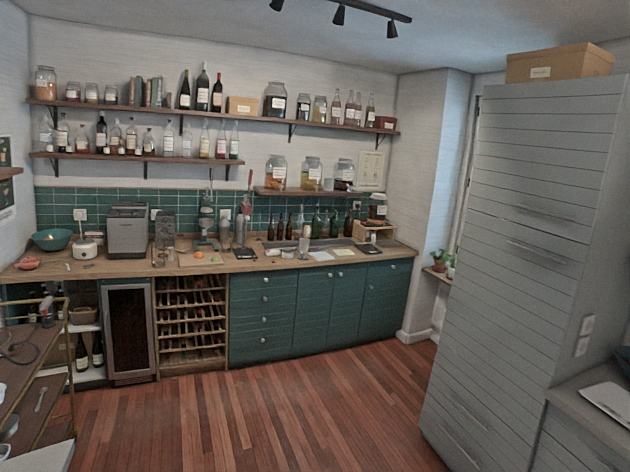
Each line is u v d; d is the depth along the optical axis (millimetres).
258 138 2658
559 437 1163
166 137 2240
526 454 1255
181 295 2138
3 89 1651
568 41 1556
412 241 2866
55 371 1936
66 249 2046
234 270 2144
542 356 1215
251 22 1888
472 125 2639
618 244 1201
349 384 2312
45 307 1384
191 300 2425
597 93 1068
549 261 1215
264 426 1871
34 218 2073
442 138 2590
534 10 1271
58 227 2159
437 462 1712
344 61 2763
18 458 782
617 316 1336
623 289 1307
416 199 2836
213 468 1575
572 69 1241
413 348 2806
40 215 2099
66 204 2158
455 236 2791
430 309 2918
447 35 1757
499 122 1447
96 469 1515
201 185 2542
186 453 1637
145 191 2371
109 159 2065
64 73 2018
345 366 2516
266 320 2339
